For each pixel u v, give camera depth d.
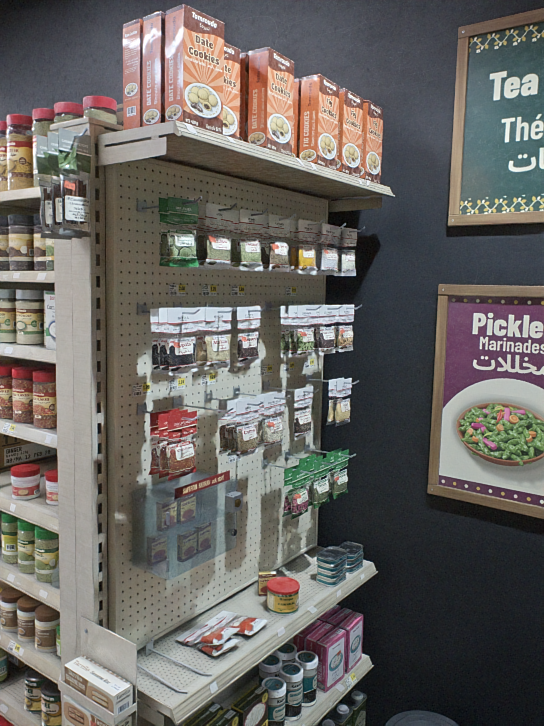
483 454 2.071
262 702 1.807
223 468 1.903
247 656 1.690
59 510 1.631
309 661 2.023
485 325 2.034
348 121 1.892
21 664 2.339
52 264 1.838
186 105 1.355
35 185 1.851
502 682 2.101
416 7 2.092
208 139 1.383
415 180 2.142
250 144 1.513
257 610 1.920
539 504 1.978
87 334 1.505
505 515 2.051
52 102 3.281
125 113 1.455
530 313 1.949
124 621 1.632
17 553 2.128
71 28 3.144
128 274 1.542
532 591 2.019
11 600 2.134
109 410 1.552
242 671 1.659
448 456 2.143
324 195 2.188
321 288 2.259
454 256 2.083
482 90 1.981
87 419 1.531
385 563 2.328
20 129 1.971
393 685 2.349
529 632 2.035
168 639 1.752
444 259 2.104
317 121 1.756
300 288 2.151
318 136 1.762
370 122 1.994
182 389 1.730
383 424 2.288
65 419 1.584
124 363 1.556
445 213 2.089
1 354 1.967
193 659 1.661
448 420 2.133
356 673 2.230
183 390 1.733
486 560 2.100
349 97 1.886
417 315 2.176
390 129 2.181
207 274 1.770
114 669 1.540
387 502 2.303
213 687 1.572
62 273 1.544
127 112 1.450
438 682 2.239
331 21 2.283
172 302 1.670
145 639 1.700
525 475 1.996
